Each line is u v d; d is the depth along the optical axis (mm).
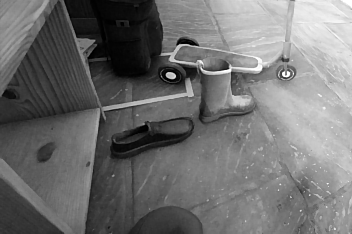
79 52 506
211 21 1333
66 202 426
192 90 855
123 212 497
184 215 430
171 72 811
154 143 628
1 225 267
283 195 639
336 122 948
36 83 492
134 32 751
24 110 510
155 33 828
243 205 585
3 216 261
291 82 1080
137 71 817
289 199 635
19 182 257
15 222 276
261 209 591
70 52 494
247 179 647
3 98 473
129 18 716
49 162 470
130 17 717
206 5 1492
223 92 712
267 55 1210
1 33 266
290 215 600
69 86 536
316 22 1804
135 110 717
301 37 1505
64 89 533
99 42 914
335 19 1982
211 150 686
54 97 531
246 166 678
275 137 797
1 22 280
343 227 613
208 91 674
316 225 600
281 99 966
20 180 259
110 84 767
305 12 1911
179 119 696
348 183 732
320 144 830
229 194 601
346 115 1002
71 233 361
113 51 739
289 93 1012
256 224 558
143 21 761
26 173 442
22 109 507
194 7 1416
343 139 882
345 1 2540
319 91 1086
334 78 1215
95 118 582
